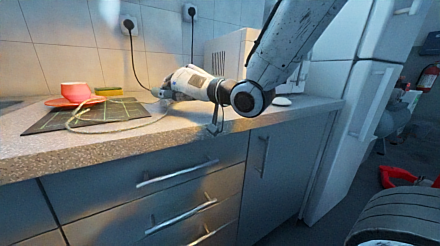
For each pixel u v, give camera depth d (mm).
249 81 258
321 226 997
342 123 722
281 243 892
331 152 781
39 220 263
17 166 198
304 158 735
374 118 893
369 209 171
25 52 544
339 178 924
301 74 734
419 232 116
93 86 672
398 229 124
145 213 370
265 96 253
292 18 186
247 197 584
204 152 403
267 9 1010
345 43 672
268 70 230
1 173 192
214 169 443
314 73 801
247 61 260
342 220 1042
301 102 592
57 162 218
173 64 812
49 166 215
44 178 248
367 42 610
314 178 884
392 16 570
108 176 298
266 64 228
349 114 694
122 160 302
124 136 258
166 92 384
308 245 886
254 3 939
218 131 303
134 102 495
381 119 1735
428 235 112
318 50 770
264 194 646
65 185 266
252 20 970
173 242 453
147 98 592
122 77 715
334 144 764
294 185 778
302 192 868
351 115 691
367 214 163
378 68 668
